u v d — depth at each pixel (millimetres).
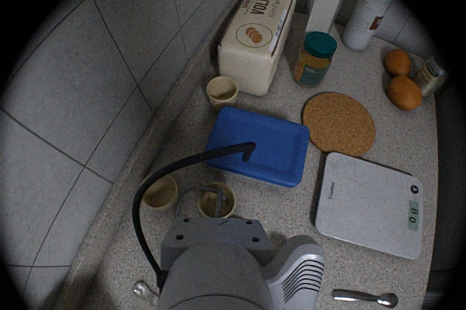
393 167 431
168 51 370
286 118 471
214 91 462
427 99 498
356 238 366
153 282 359
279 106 482
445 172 522
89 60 227
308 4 591
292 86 502
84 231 322
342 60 536
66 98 218
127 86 307
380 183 400
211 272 117
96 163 302
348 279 358
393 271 361
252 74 422
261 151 370
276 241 382
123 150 354
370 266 365
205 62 500
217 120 387
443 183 519
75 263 312
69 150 247
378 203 387
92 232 329
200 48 465
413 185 396
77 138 253
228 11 514
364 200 389
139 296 347
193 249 147
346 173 408
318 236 385
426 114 481
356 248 377
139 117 364
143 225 392
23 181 198
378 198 390
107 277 360
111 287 354
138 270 365
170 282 123
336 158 418
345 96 481
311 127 452
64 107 220
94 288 353
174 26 355
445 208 484
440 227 481
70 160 254
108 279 359
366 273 361
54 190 243
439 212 503
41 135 204
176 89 425
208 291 103
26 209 210
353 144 438
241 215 398
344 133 447
